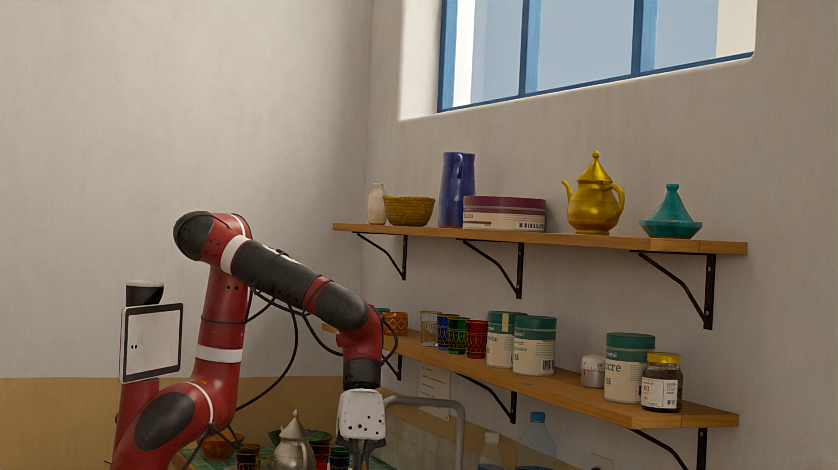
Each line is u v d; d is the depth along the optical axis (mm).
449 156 2932
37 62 3501
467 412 3094
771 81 2020
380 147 3776
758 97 2050
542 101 2780
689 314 2210
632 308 2390
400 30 3658
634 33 2663
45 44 3508
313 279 2482
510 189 2915
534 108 2815
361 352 2542
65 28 3528
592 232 2310
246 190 3750
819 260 1893
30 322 3513
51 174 3524
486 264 3024
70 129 3541
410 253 3505
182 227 2581
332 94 3849
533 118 2818
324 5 3831
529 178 2825
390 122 3702
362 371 2529
